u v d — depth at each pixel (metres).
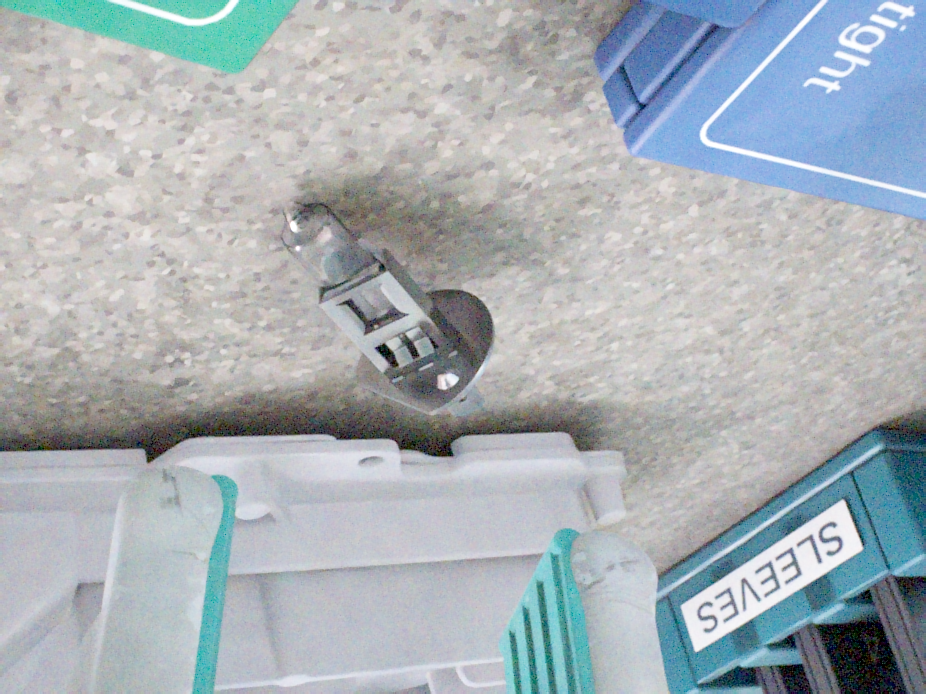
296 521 0.259
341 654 0.264
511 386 0.261
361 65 0.177
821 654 0.333
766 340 0.270
